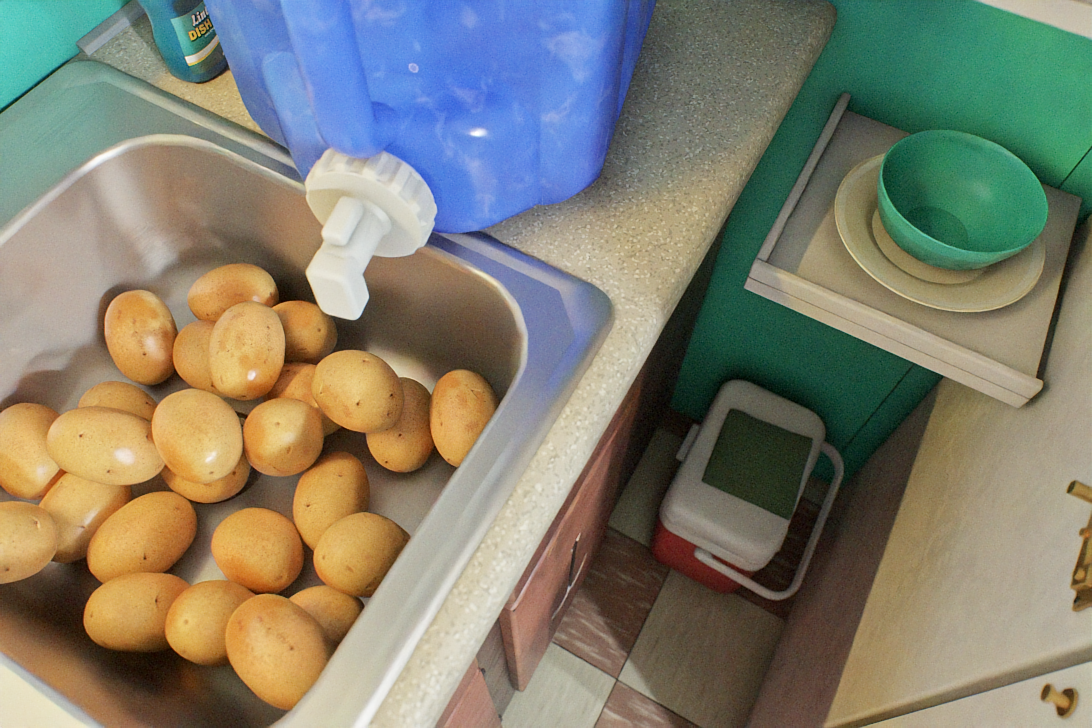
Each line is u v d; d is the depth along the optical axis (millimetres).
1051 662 474
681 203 632
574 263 599
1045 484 588
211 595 538
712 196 635
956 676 580
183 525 620
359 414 600
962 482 779
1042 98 738
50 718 428
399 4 475
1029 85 735
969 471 774
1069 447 577
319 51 414
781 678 1157
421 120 506
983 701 521
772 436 1228
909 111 817
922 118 816
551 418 527
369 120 469
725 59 722
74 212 648
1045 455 613
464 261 594
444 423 633
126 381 726
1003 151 727
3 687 435
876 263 725
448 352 700
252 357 629
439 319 670
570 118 523
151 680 573
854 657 853
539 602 863
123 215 690
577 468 529
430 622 461
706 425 1244
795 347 1217
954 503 772
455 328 668
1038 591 519
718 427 1241
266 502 671
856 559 1057
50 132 655
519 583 671
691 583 1384
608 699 1284
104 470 589
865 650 827
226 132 657
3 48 650
